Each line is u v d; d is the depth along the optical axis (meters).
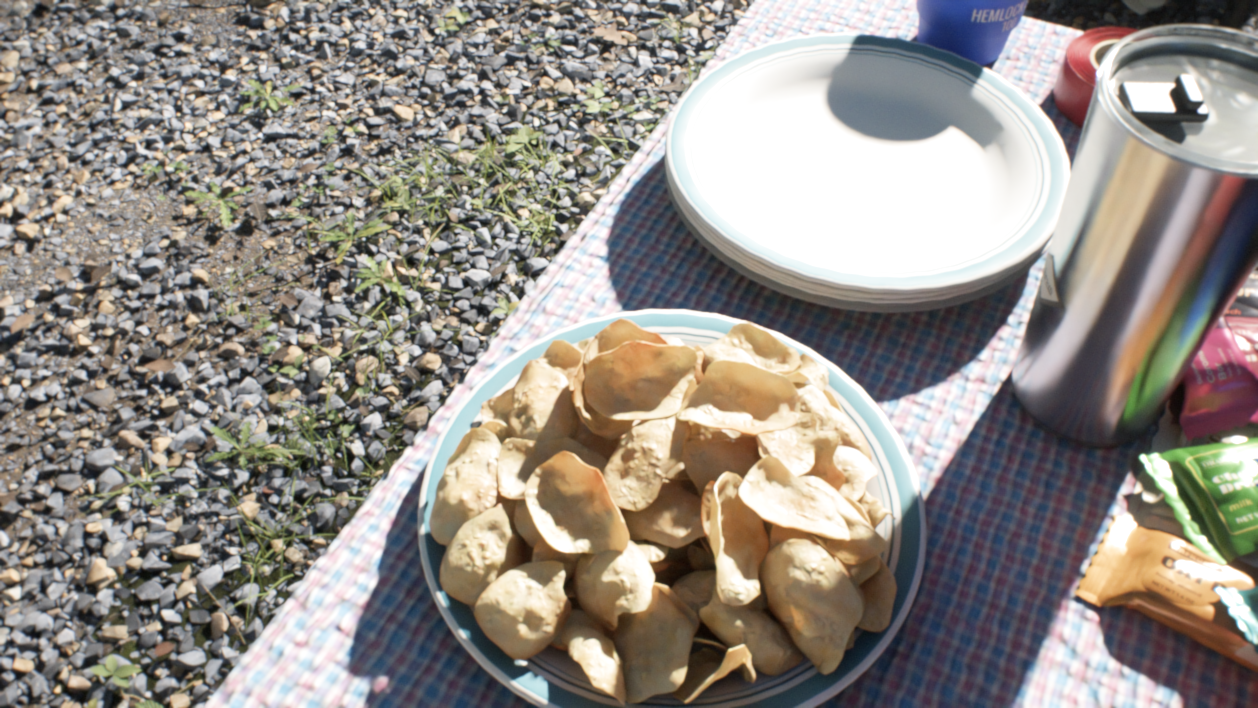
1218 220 0.427
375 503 0.526
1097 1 2.144
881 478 0.516
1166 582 0.481
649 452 0.475
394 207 1.761
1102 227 0.458
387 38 2.059
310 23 2.098
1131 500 0.528
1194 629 0.474
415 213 1.756
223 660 1.278
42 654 1.279
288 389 1.521
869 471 0.502
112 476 1.437
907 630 0.485
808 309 0.607
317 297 1.639
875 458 0.524
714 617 0.450
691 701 0.446
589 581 0.460
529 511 0.472
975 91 0.679
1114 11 2.123
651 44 2.038
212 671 1.268
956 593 0.496
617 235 0.643
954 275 0.575
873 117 0.684
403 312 1.601
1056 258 0.498
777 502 0.466
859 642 0.460
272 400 1.514
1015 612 0.491
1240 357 0.535
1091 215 0.461
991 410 0.563
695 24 2.088
